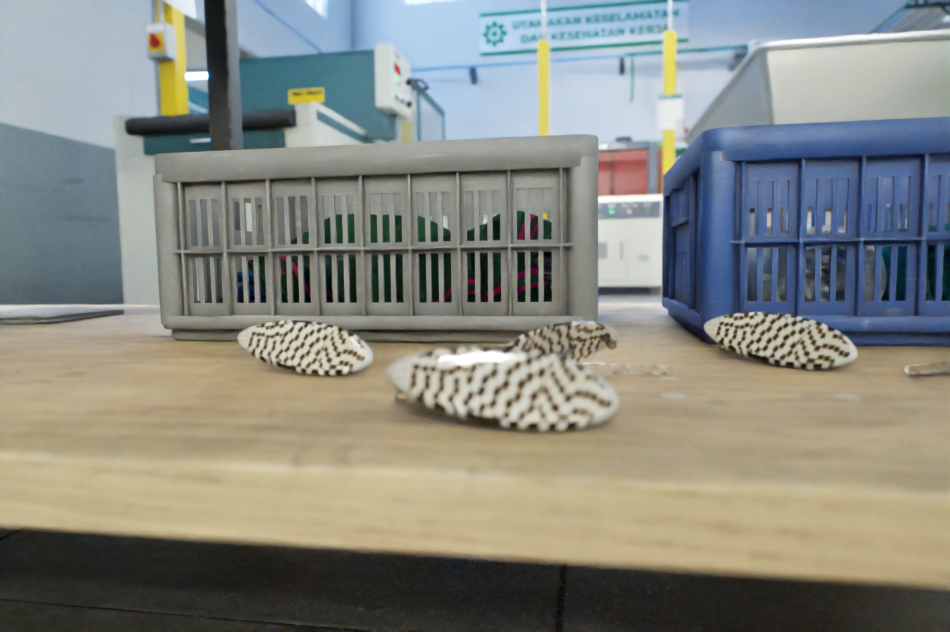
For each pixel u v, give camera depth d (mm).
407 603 552
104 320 846
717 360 441
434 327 550
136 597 569
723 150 499
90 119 4762
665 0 9202
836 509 195
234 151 567
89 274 4753
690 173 572
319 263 570
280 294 579
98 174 4840
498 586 579
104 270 4900
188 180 577
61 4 4500
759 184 503
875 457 223
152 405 323
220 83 1083
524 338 361
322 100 3500
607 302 4467
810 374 384
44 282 4360
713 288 509
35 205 4289
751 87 1981
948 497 190
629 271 5267
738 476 206
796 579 584
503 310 546
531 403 263
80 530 242
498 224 644
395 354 492
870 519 194
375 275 628
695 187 577
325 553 650
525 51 9590
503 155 528
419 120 4125
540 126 5974
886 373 383
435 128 4855
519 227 637
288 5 7897
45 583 596
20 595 575
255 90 3562
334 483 222
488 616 530
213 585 588
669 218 767
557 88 9570
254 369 431
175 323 591
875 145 481
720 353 474
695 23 9172
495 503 213
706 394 331
